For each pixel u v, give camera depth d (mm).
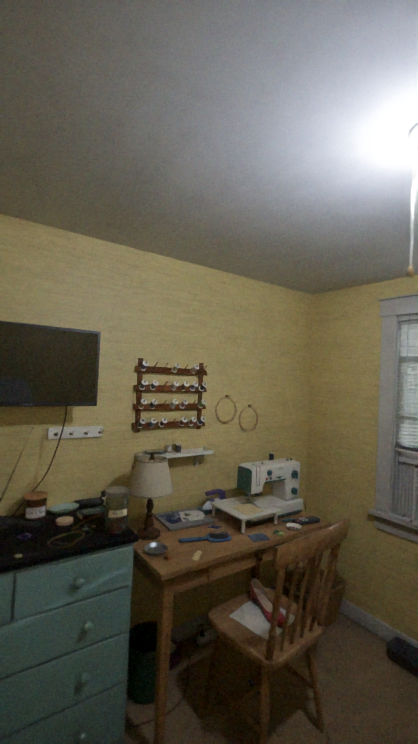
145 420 1891
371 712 1681
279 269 2151
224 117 921
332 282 2375
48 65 788
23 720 1208
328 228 1551
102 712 1362
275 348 2509
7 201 1437
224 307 2251
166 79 811
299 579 2472
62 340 1537
